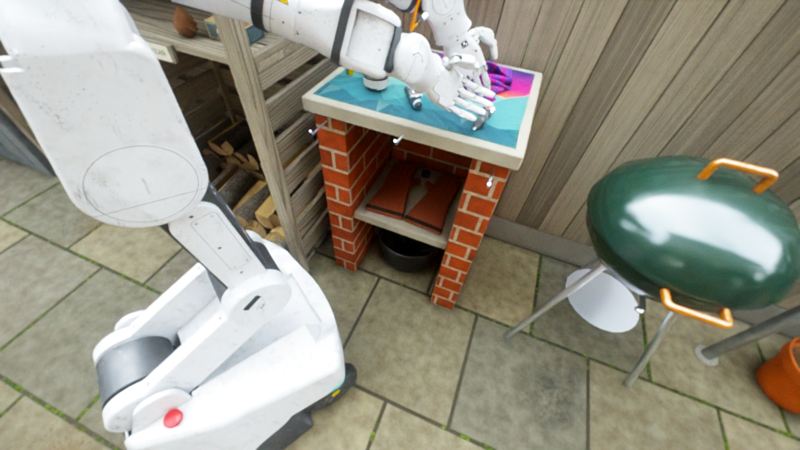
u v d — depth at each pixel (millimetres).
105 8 329
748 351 1363
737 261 675
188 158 452
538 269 1576
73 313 1301
